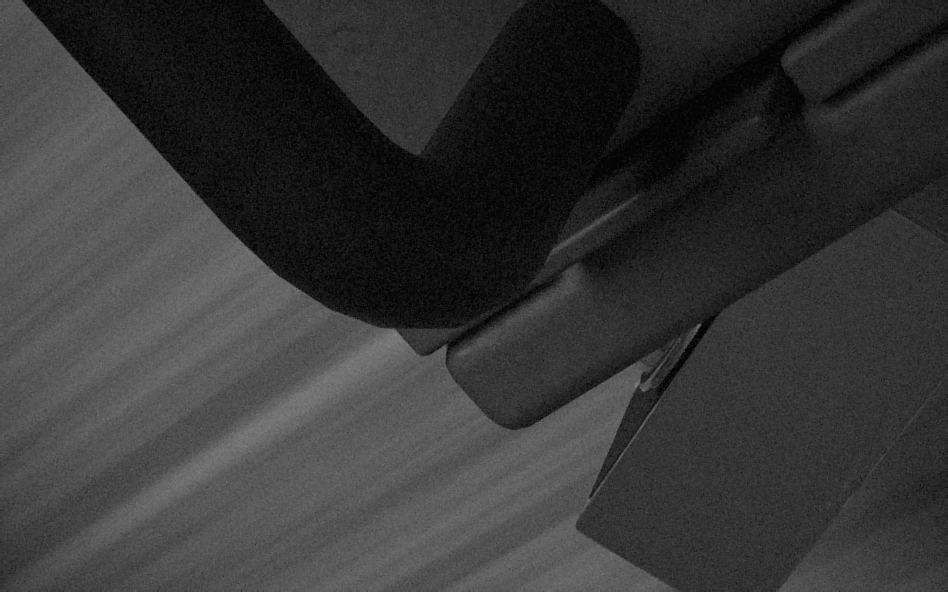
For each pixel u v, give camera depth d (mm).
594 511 261
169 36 139
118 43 140
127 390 322
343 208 143
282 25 145
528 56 167
